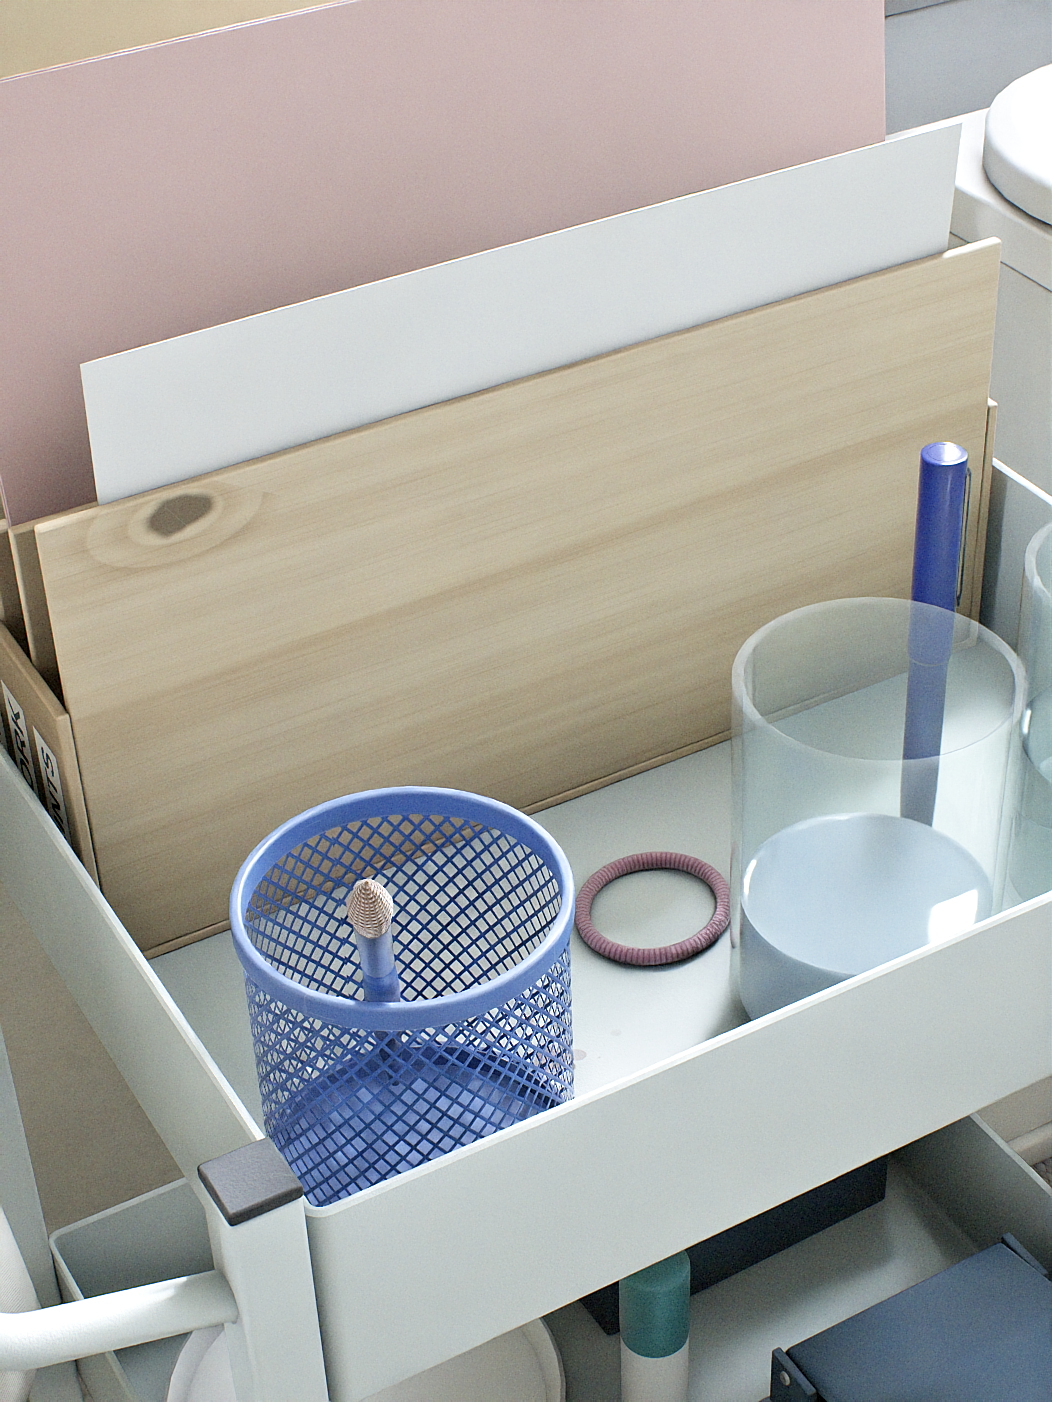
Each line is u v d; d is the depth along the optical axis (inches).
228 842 27.70
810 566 30.17
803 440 29.03
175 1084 24.31
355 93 26.26
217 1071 22.88
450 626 27.73
